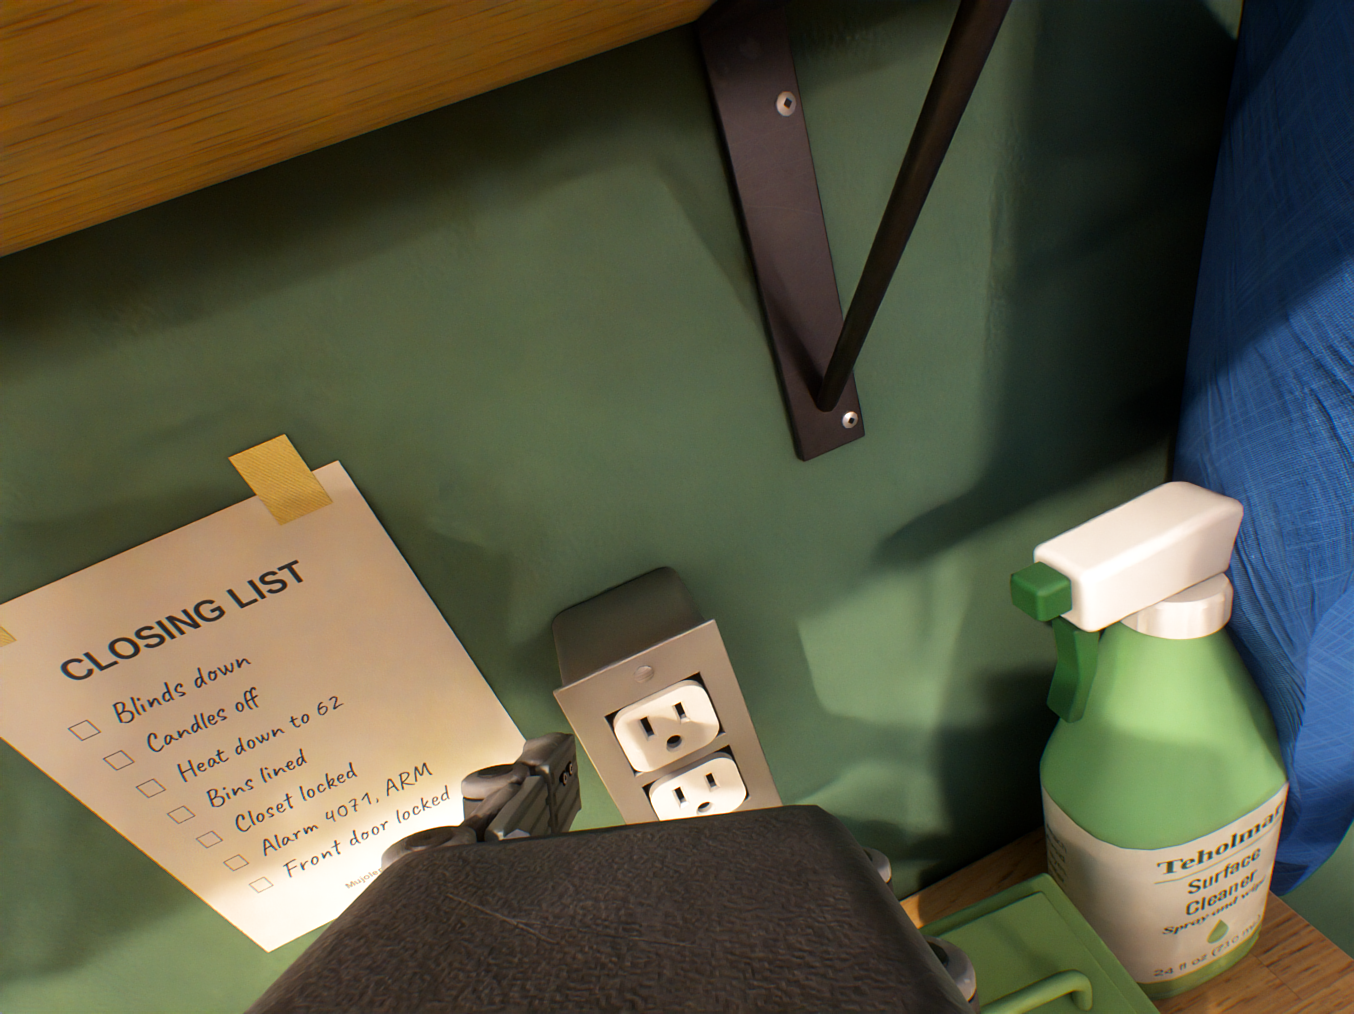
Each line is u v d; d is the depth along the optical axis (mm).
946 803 366
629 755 218
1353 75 162
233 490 198
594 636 225
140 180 136
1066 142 230
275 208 174
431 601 230
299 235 178
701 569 258
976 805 375
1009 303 250
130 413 183
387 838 265
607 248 201
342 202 178
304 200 175
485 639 243
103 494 189
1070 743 267
